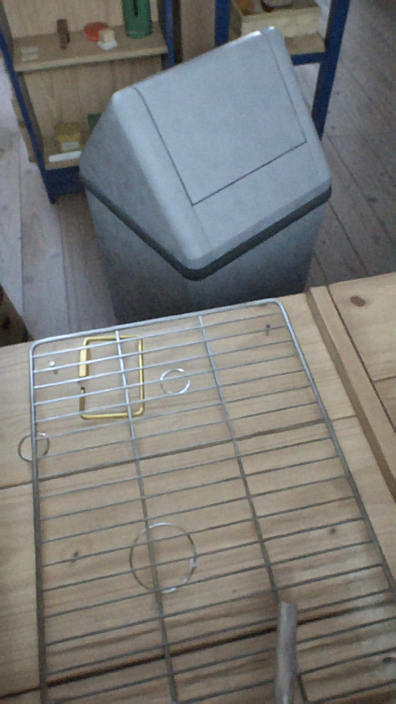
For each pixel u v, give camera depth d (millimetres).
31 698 359
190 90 786
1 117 2227
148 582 400
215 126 813
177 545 415
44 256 1746
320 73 1742
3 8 1504
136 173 807
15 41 1569
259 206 869
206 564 406
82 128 1877
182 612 368
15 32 1577
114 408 487
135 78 1769
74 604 392
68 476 450
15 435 473
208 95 801
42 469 453
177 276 903
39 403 467
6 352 525
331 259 1714
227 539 417
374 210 1846
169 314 1041
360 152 2040
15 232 1816
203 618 385
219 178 827
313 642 375
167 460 456
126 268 1094
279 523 423
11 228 1828
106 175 905
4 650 375
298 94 881
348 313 518
